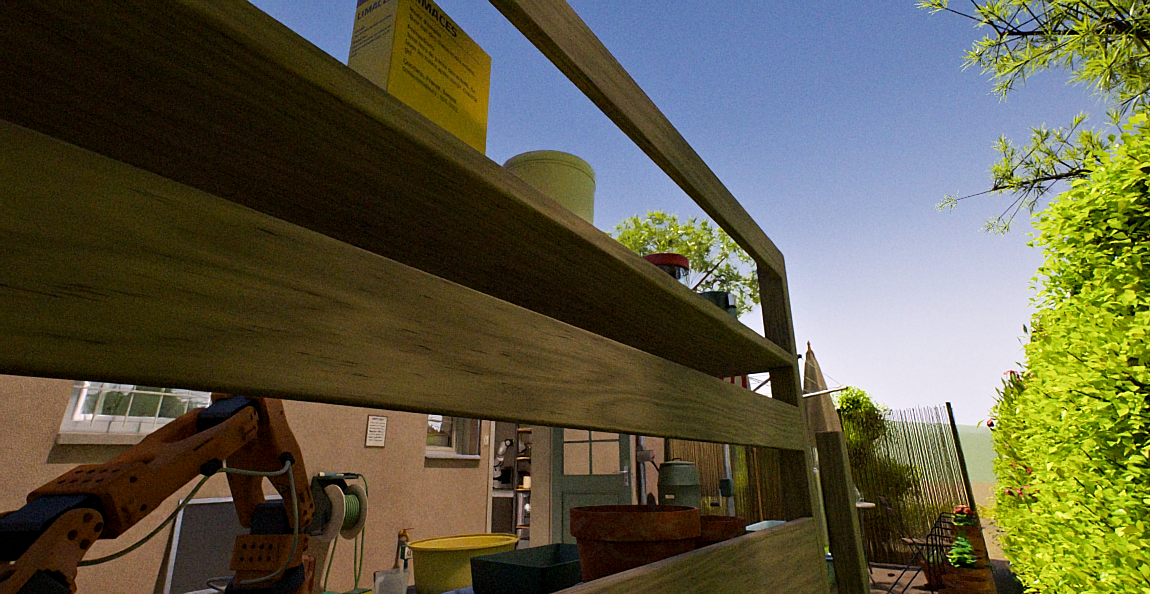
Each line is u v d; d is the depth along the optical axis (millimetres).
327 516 3305
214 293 190
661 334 689
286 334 208
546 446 5693
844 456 985
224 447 401
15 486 2441
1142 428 1546
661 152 578
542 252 429
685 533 630
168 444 385
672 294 535
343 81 252
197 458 382
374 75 366
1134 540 1383
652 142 562
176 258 182
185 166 305
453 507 4410
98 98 250
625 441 5197
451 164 306
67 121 267
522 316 331
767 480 6854
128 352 167
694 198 675
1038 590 2985
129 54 224
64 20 209
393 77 360
